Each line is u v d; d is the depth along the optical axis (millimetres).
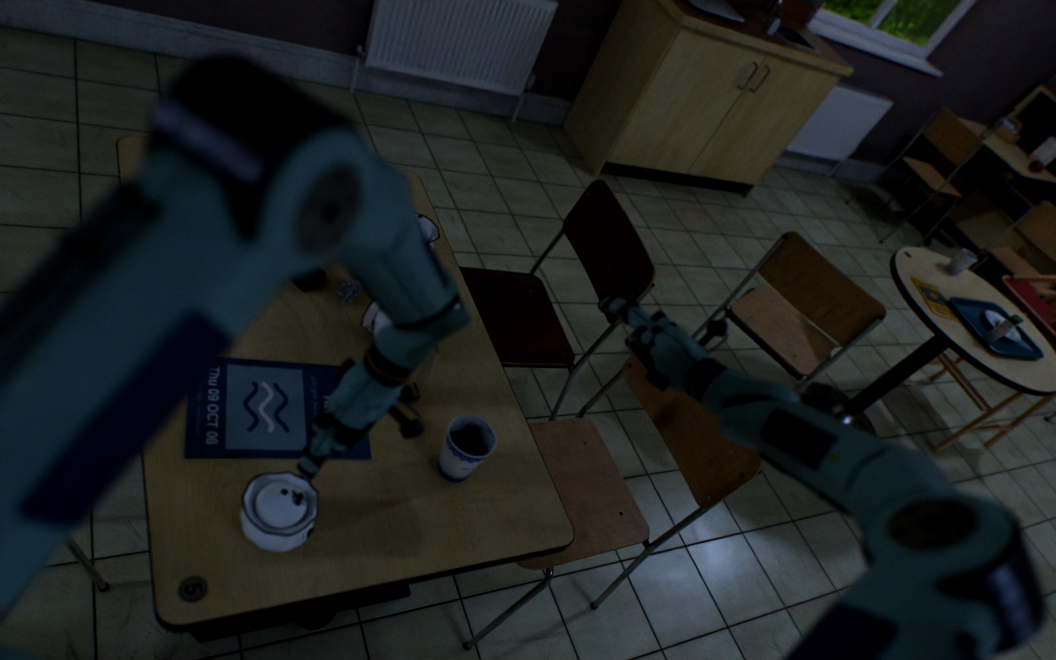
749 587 2250
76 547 1335
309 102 336
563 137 3802
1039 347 2577
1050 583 2937
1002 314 2613
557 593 1951
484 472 1180
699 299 3279
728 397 810
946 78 4716
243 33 2891
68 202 2147
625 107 3381
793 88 3594
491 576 1902
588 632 1911
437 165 3116
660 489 2373
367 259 485
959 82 4801
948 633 417
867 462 578
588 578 2024
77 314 303
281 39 2970
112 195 310
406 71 3203
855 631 429
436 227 1435
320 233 367
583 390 2540
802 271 2168
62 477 309
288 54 3018
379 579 985
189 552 906
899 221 5128
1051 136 4611
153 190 319
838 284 2099
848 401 3030
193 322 327
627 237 1760
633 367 1637
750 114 3649
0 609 322
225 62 338
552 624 1883
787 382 3122
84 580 1502
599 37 3503
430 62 3214
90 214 307
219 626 1516
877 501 531
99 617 1469
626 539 1588
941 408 3542
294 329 1215
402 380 761
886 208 5199
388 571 998
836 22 4129
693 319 3146
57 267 311
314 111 331
